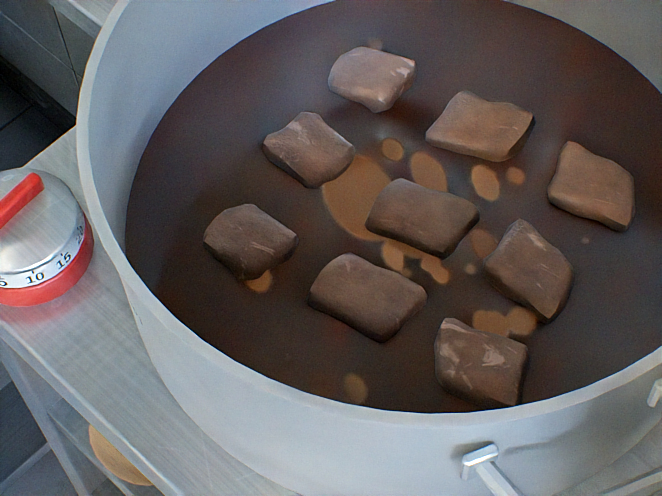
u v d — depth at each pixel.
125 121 0.663
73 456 0.936
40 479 1.561
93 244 0.703
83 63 1.581
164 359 0.605
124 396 0.661
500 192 0.682
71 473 0.983
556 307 0.639
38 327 0.683
